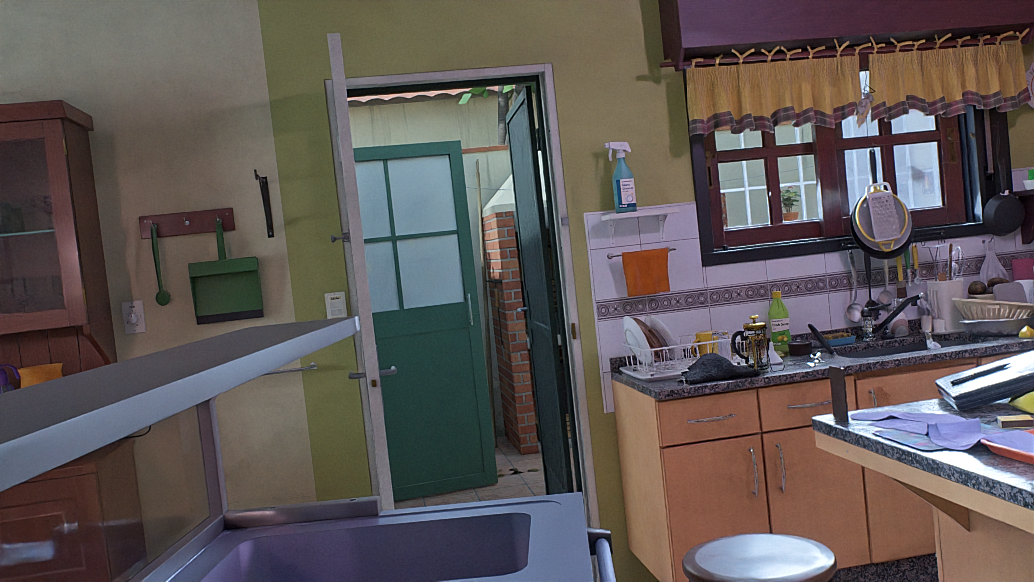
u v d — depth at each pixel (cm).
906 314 369.3
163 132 321.0
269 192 327.5
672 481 297.3
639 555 338.0
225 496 171.7
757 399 303.5
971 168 376.8
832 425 202.6
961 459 164.3
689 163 353.2
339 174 331.8
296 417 331.3
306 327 149.6
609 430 350.9
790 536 203.8
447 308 524.5
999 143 370.5
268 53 326.1
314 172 329.9
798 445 304.3
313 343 136.8
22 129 285.2
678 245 352.6
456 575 163.0
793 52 343.2
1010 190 374.2
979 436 176.2
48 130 286.5
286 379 330.3
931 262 370.5
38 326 287.6
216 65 323.3
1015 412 195.6
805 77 345.2
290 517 169.2
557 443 394.7
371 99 877.0
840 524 307.6
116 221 319.2
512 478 546.0
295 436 331.4
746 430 301.1
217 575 150.2
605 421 350.5
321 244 331.0
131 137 319.3
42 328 287.8
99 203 318.1
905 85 354.8
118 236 319.5
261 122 326.4
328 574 163.9
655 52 349.8
